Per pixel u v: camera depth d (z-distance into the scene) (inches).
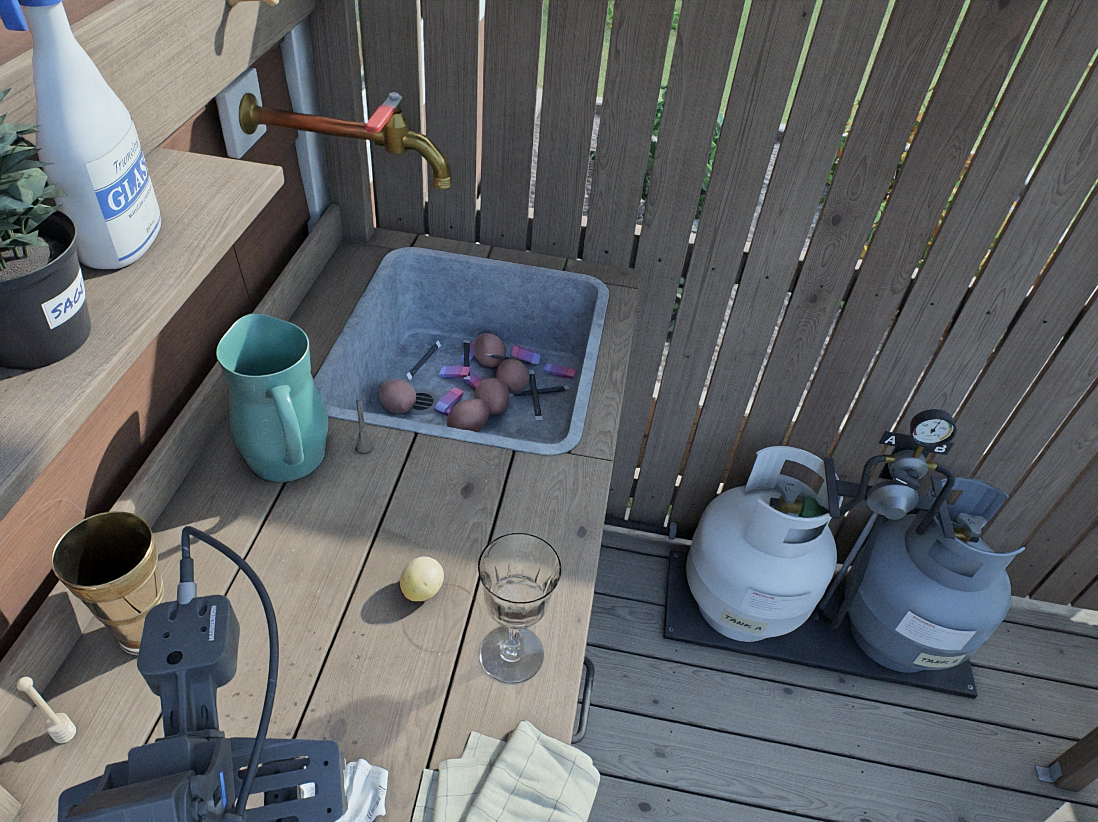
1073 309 57.13
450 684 35.02
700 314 62.96
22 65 26.05
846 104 50.23
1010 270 55.93
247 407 37.78
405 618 36.35
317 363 48.07
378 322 54.59
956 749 69.06
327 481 41.68
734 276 60.09
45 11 23.07
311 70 50.40
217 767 15.32
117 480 39.11
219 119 42.51
